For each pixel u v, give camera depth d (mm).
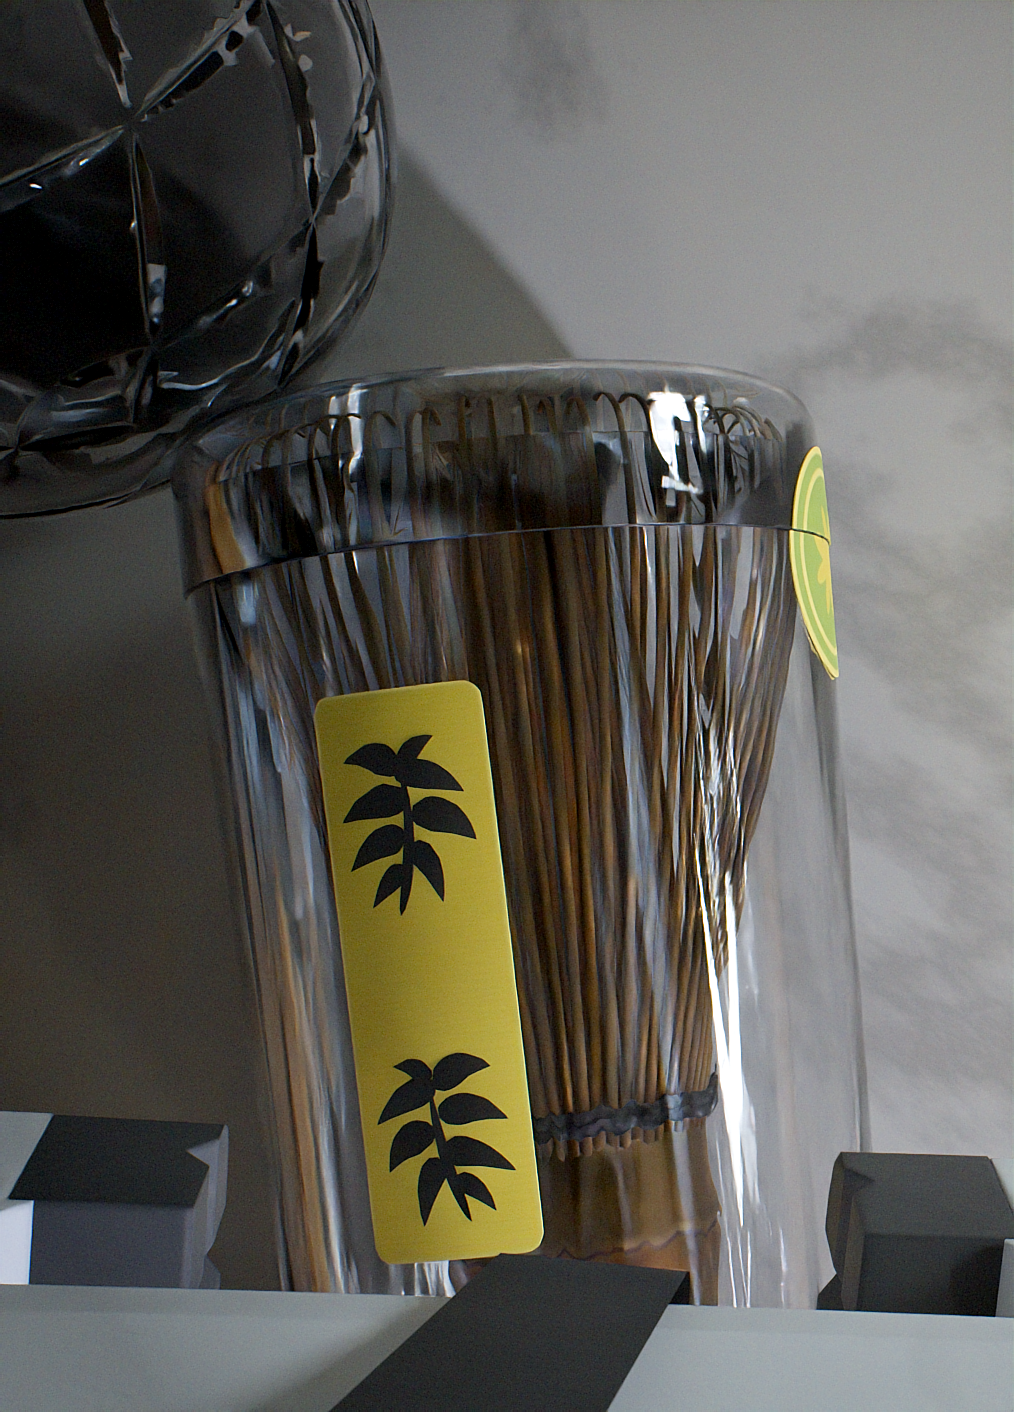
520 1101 248
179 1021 318
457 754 248
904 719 306
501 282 314
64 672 322
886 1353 118
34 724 322
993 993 303
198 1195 153
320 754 252
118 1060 319
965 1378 116
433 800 248
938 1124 304
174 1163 157
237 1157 317
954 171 306
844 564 307
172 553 320
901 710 306
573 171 313
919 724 305
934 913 304
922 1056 304
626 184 312
